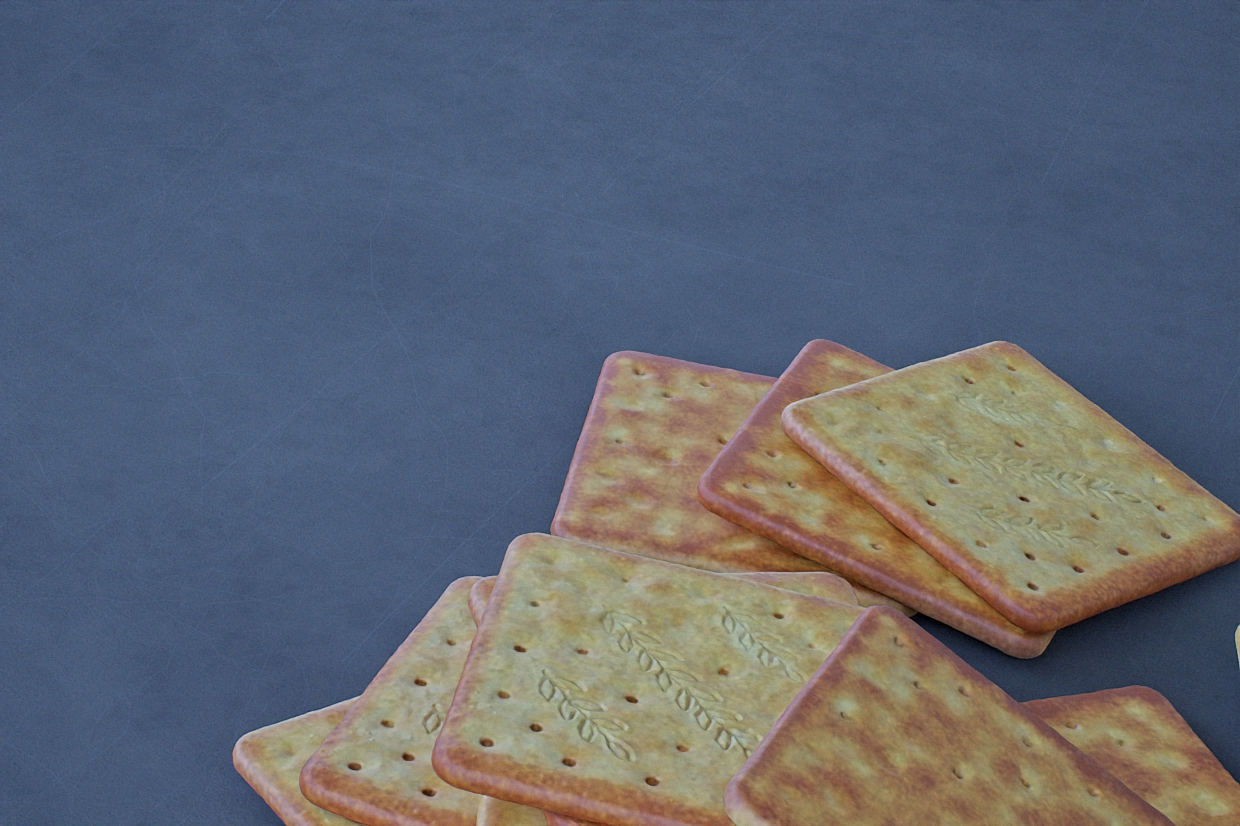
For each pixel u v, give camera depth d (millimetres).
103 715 519
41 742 512
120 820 498
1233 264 689
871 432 581
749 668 503
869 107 733
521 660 496
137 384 603
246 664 535
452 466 591
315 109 703
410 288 643
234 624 543
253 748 506
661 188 690
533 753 477
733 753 484
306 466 586
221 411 598
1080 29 781
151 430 590
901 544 564
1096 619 572
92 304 625
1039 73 758
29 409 591
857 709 485
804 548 559
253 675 532
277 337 622
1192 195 714
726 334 641
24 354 607
